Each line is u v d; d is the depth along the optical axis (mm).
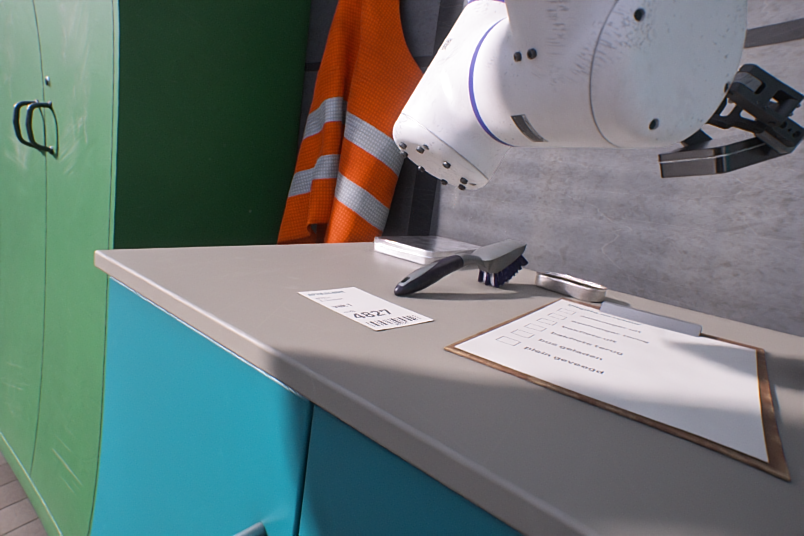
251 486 412
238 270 597
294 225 1138
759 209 683
